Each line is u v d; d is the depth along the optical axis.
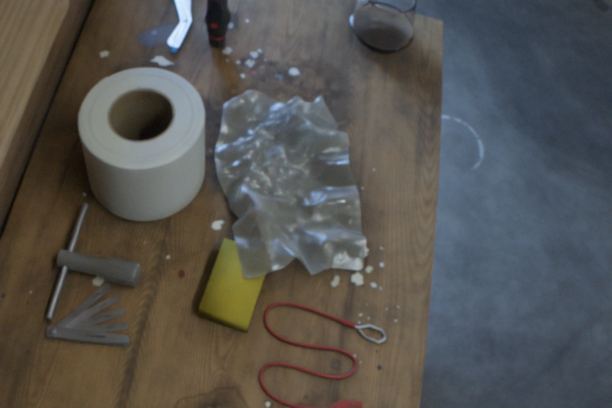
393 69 1.028
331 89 1.018
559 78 2.108
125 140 0.873
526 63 2.130
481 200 1.961
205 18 1.002
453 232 1.931
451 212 1.952
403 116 0.998
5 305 0.932
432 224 0.938
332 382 0.876
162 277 0.931
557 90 2.091
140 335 0.908
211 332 0.904
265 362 0.888
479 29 2.183
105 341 0.902
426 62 1.032
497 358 1.808
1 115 0.506
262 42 1.054
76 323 0.915
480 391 1.783
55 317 0.922
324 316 0.903
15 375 0.900
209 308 0.889
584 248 1.900
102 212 0.967
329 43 1.049
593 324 1.824
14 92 0.512
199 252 0.940
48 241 0.958
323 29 1.059
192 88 0.896
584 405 1.753
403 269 0.919
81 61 1.058
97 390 0.888
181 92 0.893
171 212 0.952
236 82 1.029
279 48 1.048
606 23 2.200
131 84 0.902
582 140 2.023
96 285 0.933
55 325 0.914
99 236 0.956
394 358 0.881
